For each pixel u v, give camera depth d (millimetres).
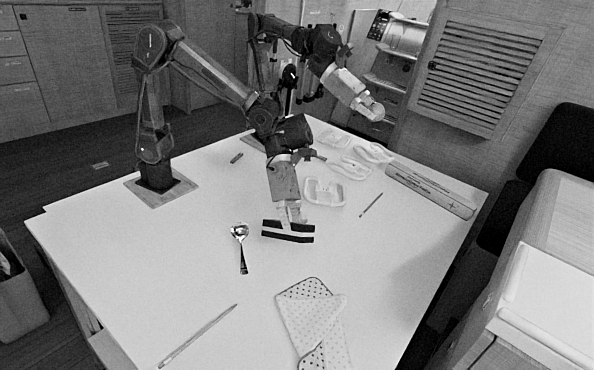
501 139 1320
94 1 2247
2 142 2269
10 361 1164
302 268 760
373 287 740
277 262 765
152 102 772
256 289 697
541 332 452
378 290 735
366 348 619
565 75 1227
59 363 1179
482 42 1285
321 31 802
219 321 627
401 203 1025
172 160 1069
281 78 2385
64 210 818
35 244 1364
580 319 500
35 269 1482
